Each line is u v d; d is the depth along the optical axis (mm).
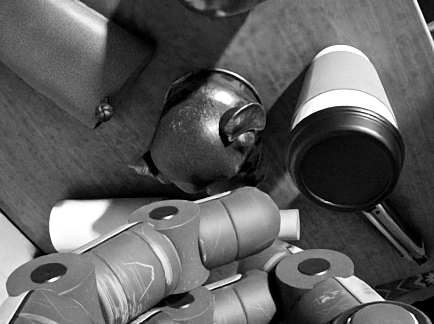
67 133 428
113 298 124
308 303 150
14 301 110
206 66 366
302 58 349
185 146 327
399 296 1213
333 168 272
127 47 343
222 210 153
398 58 335
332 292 148
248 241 154
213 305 159
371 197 278
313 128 261
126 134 418
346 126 253
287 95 370
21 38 346
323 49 342
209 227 149
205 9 284
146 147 423
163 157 337
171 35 354
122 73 349
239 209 154
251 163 353
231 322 159
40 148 444
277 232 160
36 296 109
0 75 399
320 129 258
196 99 345
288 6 326
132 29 355
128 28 355
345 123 254
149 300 134
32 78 363
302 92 305
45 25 333
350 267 162
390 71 343
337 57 312
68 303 111
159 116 401
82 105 371
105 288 124
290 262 171
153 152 343
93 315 120
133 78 379
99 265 126
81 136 427
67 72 353
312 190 284
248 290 165
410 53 331
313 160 271
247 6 281
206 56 361
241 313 161
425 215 421
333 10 322
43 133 432
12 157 458
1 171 473
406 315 126
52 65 351
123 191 461
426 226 429
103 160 441
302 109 285
